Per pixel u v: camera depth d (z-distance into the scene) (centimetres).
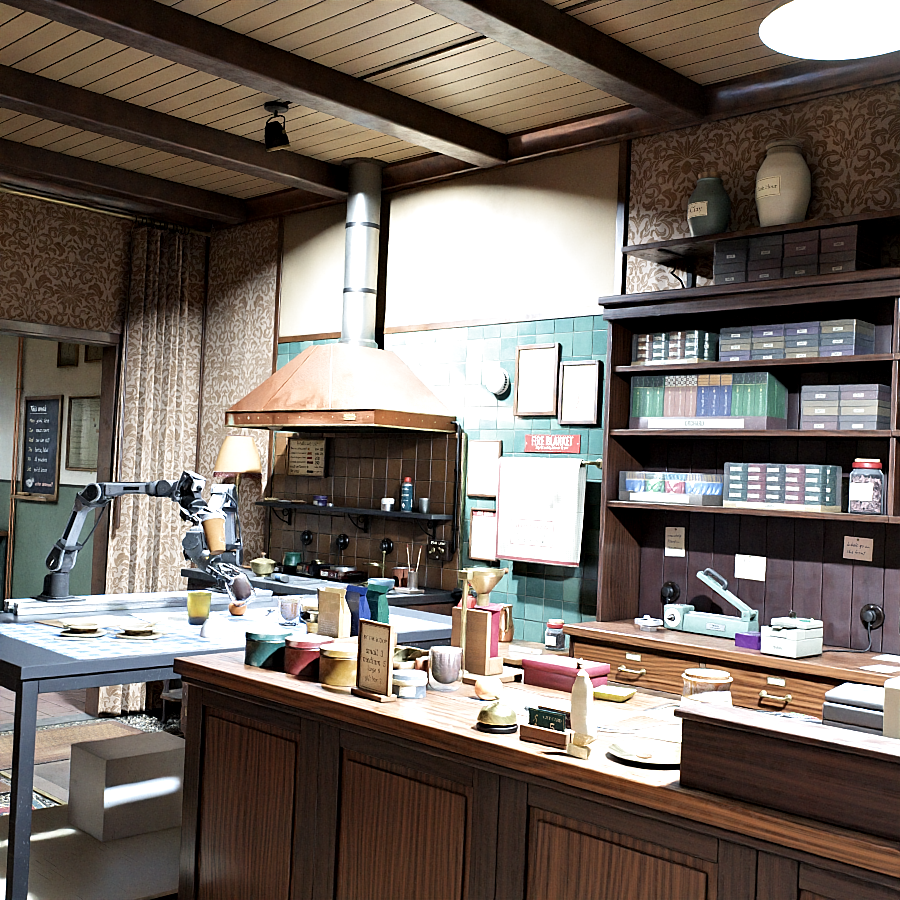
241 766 273.3
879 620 367.4
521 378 484.5
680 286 431.6
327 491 571.8
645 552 434.1
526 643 464.0
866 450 374.3
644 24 365.3
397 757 234.6
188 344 654.6
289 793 259.7
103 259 614.8
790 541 392.0
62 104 444.8
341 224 577.3
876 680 324.9
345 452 563.3
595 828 199.5
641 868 191.5
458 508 506.3
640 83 389.0
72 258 601.7
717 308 387.0
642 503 407.9
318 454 576.8
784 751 173.8
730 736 180.4
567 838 202.8
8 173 571.4
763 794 175.9
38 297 588.2
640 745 210.9
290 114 472.8
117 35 361.4
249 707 271.7
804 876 170.6
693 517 419.8
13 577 825.0
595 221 461.9
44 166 540.8
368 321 536.3
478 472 499.0
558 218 475.9
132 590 618.7
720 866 180.6
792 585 390.8
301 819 255.7
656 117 438.5
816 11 215.4
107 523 619.4
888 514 345.3
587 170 466.1
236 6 364.4
